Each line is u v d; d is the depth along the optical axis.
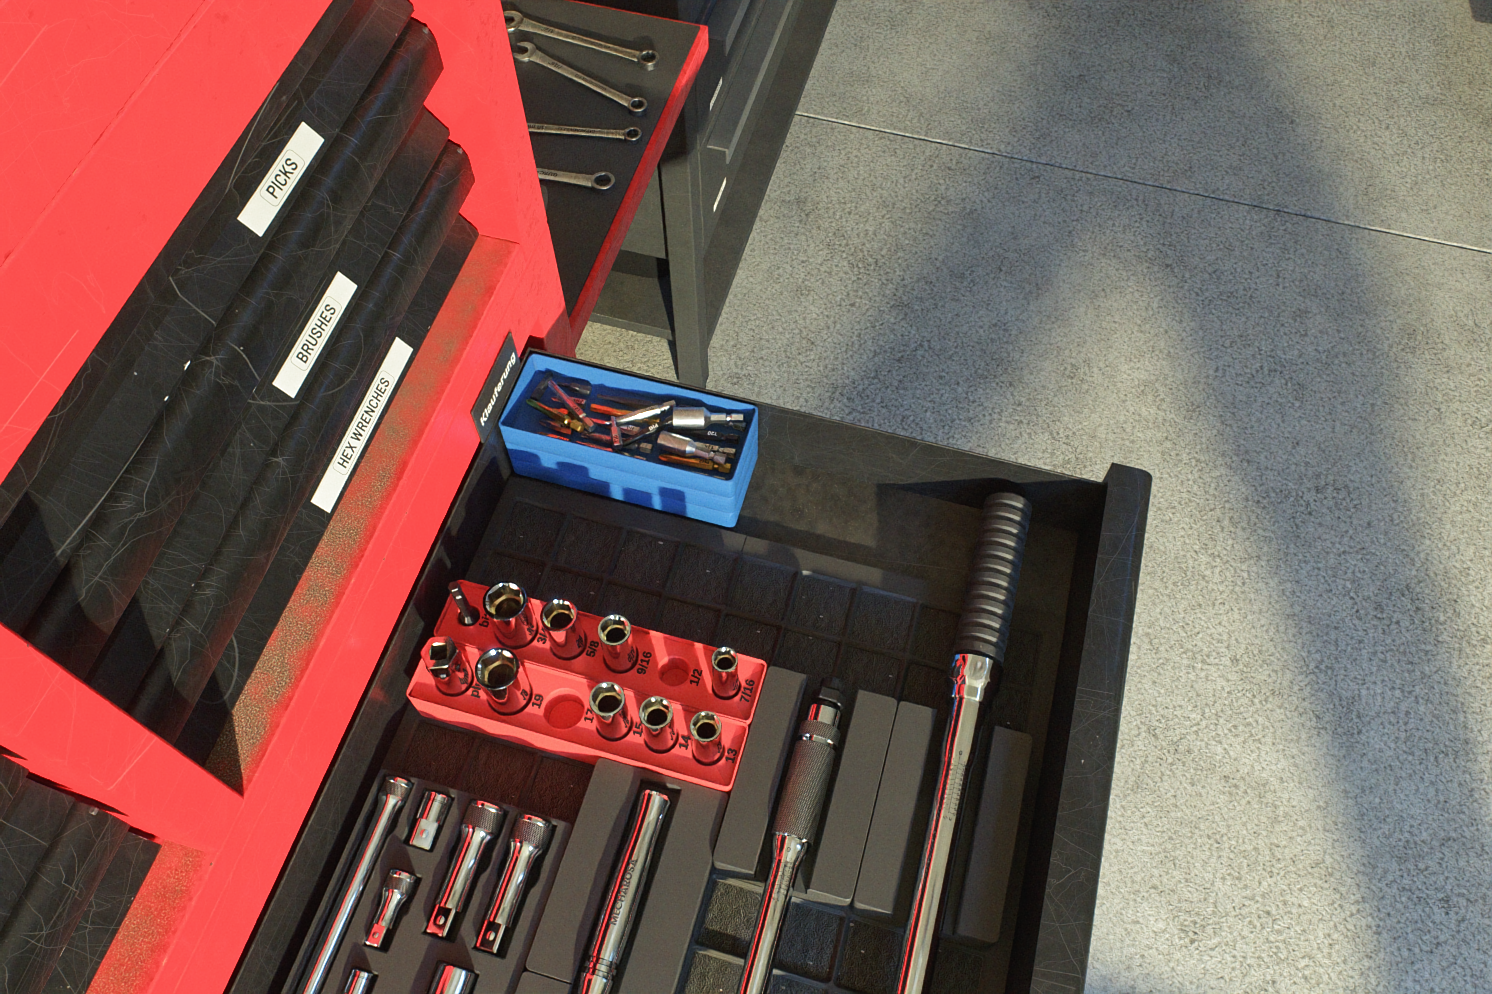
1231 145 2.241
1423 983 1.513
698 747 0.687
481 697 0.733
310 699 0.618
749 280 2.084
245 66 0.440
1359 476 1.883
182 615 0.538
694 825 0.697
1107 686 0.690
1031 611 0.793
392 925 0.672
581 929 0.669
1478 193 2.178
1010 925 0.695
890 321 2.038
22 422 0.375
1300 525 1.839
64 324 0.382
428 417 0.687
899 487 0.844
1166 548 1.821
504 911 0.670
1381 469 1.889
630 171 1.076
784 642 0.788
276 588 0.621
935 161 2.223
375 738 0.725
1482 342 2.011
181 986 0.559
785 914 0.667
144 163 0.400
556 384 0.823
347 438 0.662
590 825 0.697
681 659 0.747
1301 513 1.850
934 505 0.841
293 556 0.630
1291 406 1.949
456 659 0.704
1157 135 2.255
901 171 2.211
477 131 0.675
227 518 0.552
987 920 0.667
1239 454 1.904
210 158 0.433
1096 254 2.110
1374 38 2.386
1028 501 0.812
